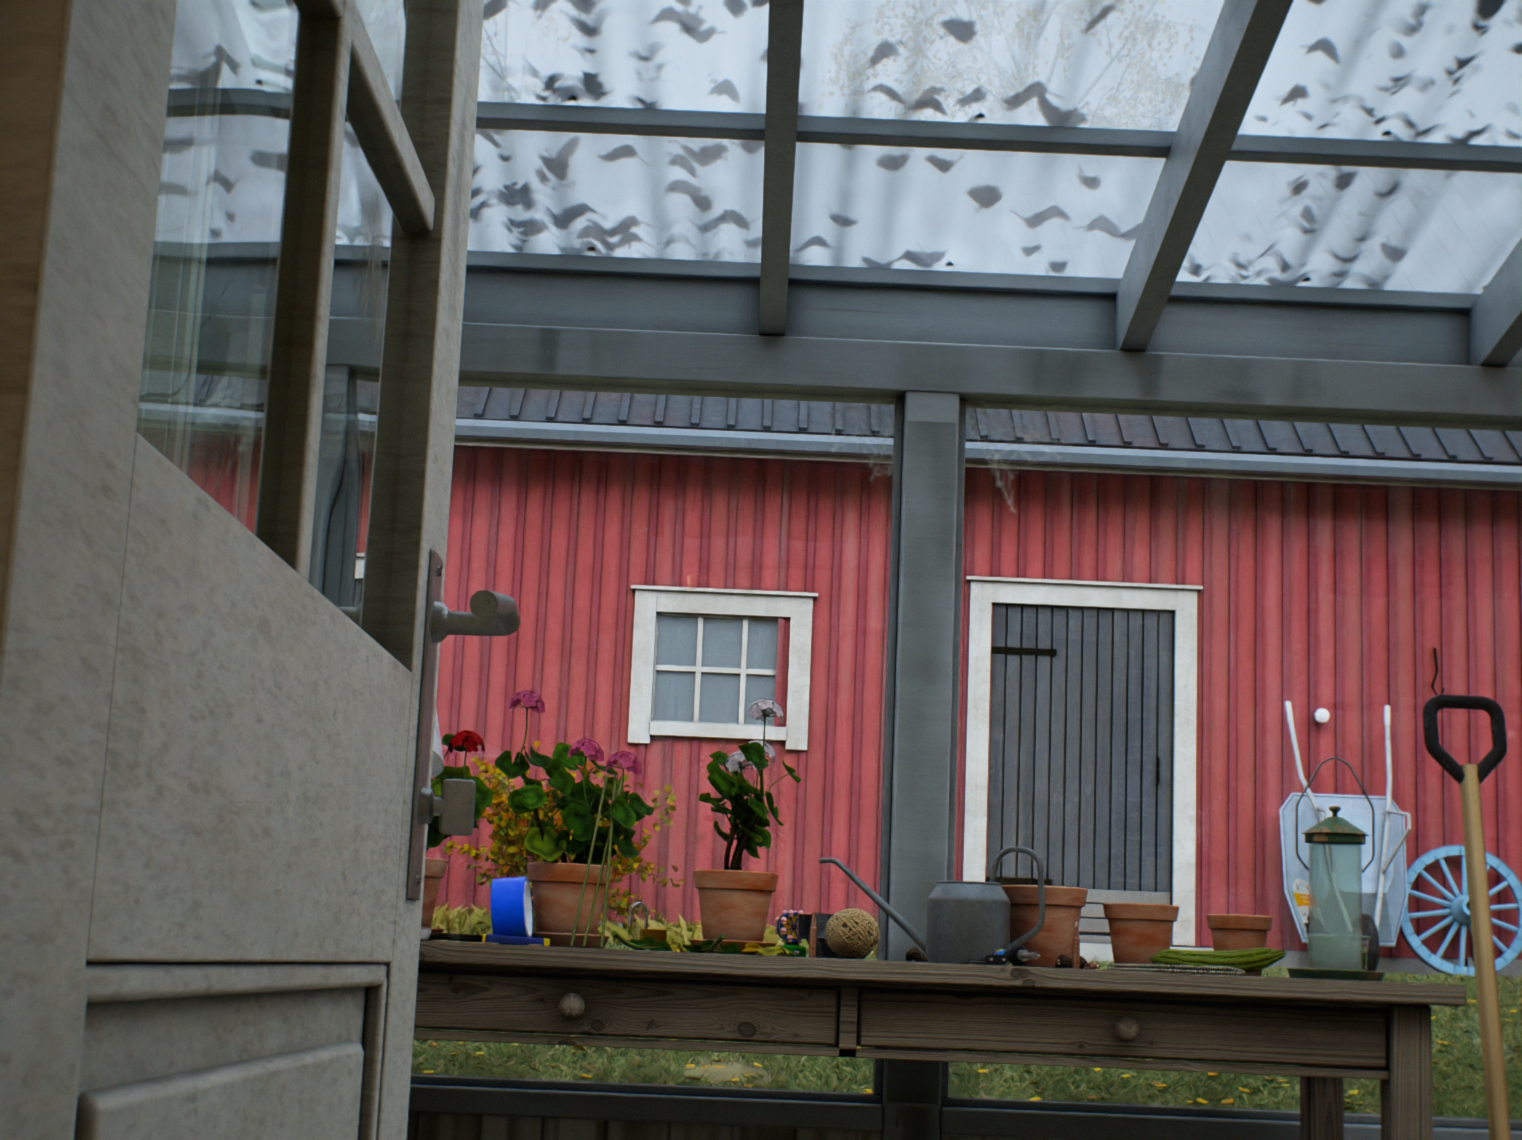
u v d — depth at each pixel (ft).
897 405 11.969
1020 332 12.124
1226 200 11.321
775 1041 9.532
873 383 11.874
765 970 9.445
